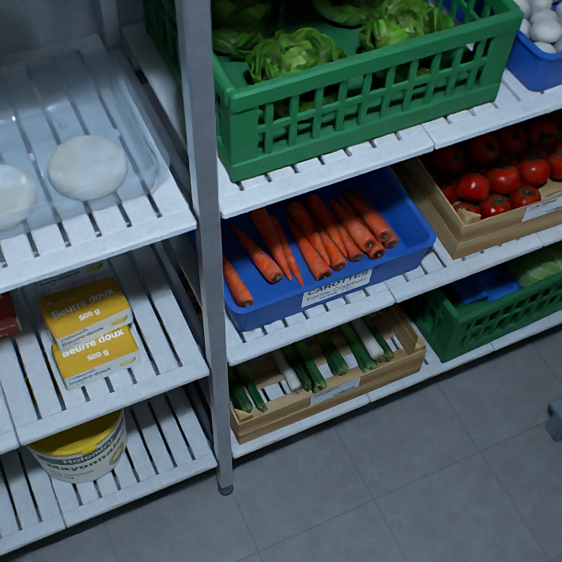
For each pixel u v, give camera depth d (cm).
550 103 130.0
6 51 133.2
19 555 189.6
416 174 167.1
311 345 200.7
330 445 207.9
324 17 138.1
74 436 164.8
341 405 192.2
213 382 152.4
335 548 193.3
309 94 118.3
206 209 112.3
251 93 104.6
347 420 212.0
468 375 220.8
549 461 207.7
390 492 201.5
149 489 179.0
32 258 109.7
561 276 190.8
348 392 188.6
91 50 133.2
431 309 206.8
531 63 127.2
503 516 199.1
